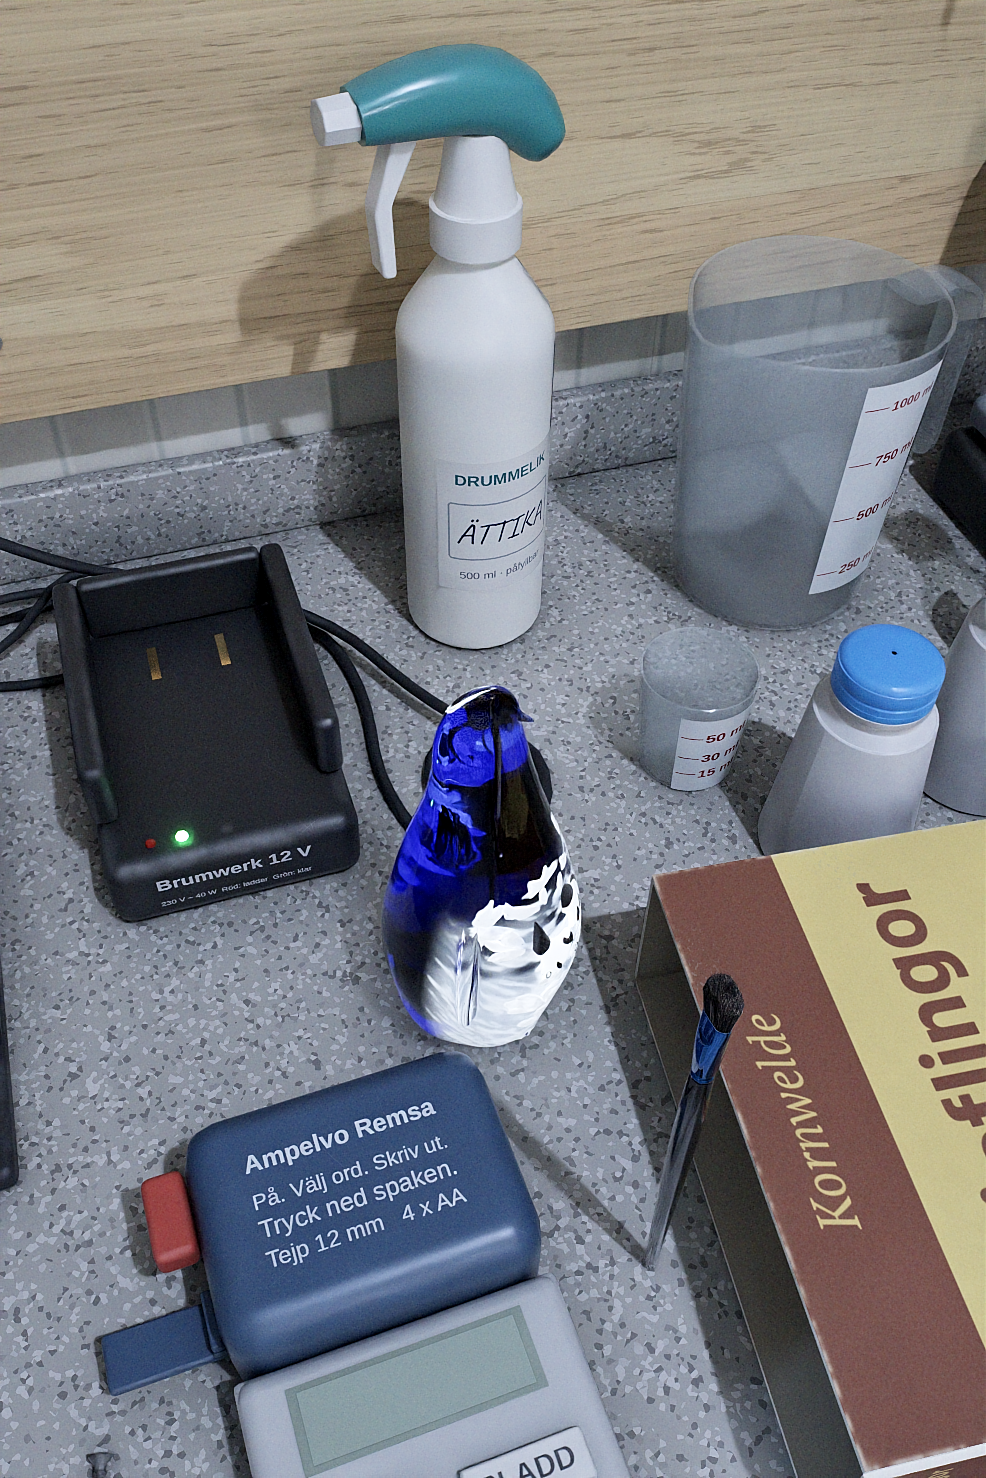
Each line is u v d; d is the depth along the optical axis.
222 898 0.520
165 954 0.508
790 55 0.562
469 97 0.447
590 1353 0.410
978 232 0.661
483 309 0.500
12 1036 0.484
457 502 0.556
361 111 0.438
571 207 0.582
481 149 0.465
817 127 0.591
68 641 0.531
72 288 0.539
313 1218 0.388
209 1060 0.478
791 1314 0.416
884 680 0.458
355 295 0.581
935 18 0.570
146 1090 0.469
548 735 0.587
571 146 0.561
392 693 0.604
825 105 0.584
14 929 0.515
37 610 0.605
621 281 0.618
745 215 0.612
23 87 0.479
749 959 0.430
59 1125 0.460
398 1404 0.370
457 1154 0.402
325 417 0.657
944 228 0.652
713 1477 0.387
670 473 0.718
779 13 0.547
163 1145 0.456
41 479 0.633
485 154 0.467
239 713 0.547
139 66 0.486
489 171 0.471
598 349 0.678
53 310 0.543
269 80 0.504
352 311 0.586
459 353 0.505
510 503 0.560
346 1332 0.379
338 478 0.668
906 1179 0.380
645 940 0.480
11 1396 0.400
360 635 0.630
